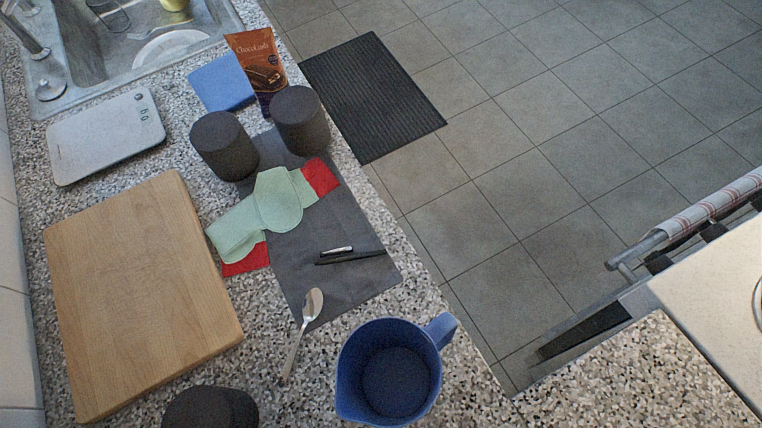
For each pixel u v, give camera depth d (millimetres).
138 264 691
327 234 707
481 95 1973
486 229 1665
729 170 1685
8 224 743
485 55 2085
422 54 2126
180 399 517
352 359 527
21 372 614
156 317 647
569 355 1012
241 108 854
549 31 2119
